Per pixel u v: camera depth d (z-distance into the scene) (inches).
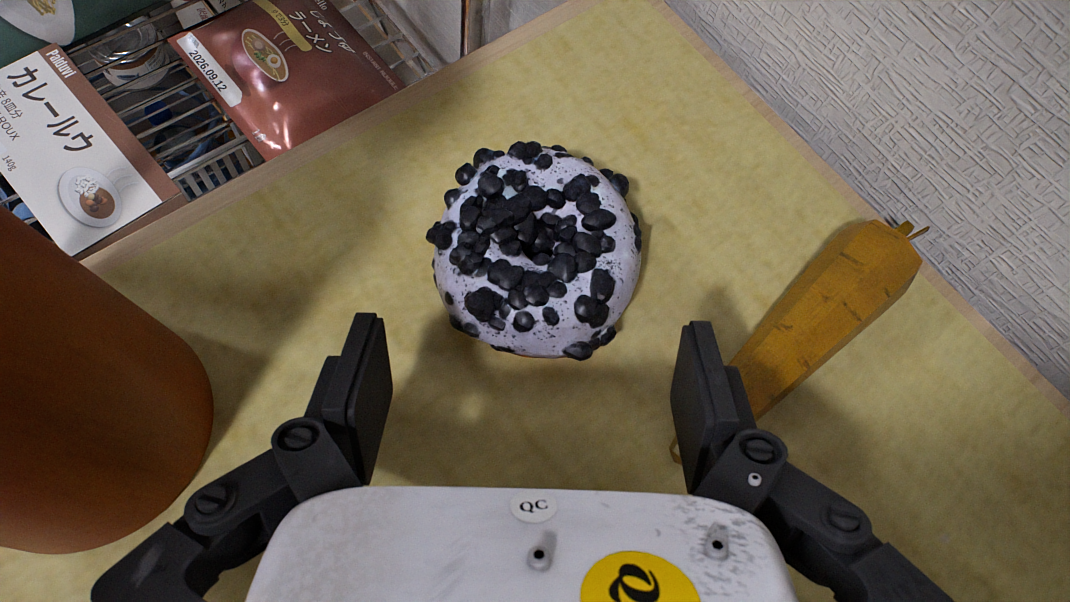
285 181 10.95
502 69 12.15
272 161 11.16
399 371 10.03
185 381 8.72
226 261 10.37
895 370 10.82
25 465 6.34
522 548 5.06
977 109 10.14
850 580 5.77
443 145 11.48
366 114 11.65
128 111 19.77
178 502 9.11
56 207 17.38
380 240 10.75
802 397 10.50
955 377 10.88
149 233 10.51
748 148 12.06
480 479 9.60
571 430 9.97
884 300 10.04
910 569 5.72
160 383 8.00
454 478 9.57
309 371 9.90
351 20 29.25
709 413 6.58
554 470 9.74
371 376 7.26
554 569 4.91
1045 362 11.60
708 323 7.57
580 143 11.76
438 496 5.51
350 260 10.58
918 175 11.53
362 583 4.83
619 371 10.36
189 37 20.22
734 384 7.28
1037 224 10.39
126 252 10.37
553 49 12.42
